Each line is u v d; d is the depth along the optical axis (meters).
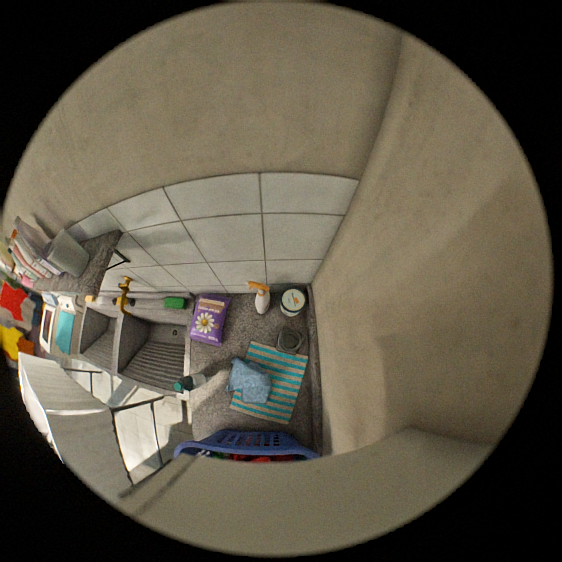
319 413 0.465
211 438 0.378
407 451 0.062
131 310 0.761
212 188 0.271
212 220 0.349
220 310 0.692
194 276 0.606
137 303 0.783
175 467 0.067
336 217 0.353
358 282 0.308
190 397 0.554
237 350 0.666
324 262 0.523
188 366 0.653
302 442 0.472
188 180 0.251
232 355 0.656
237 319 0.730
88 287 0.232
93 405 0.399
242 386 0.564
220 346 0.659
